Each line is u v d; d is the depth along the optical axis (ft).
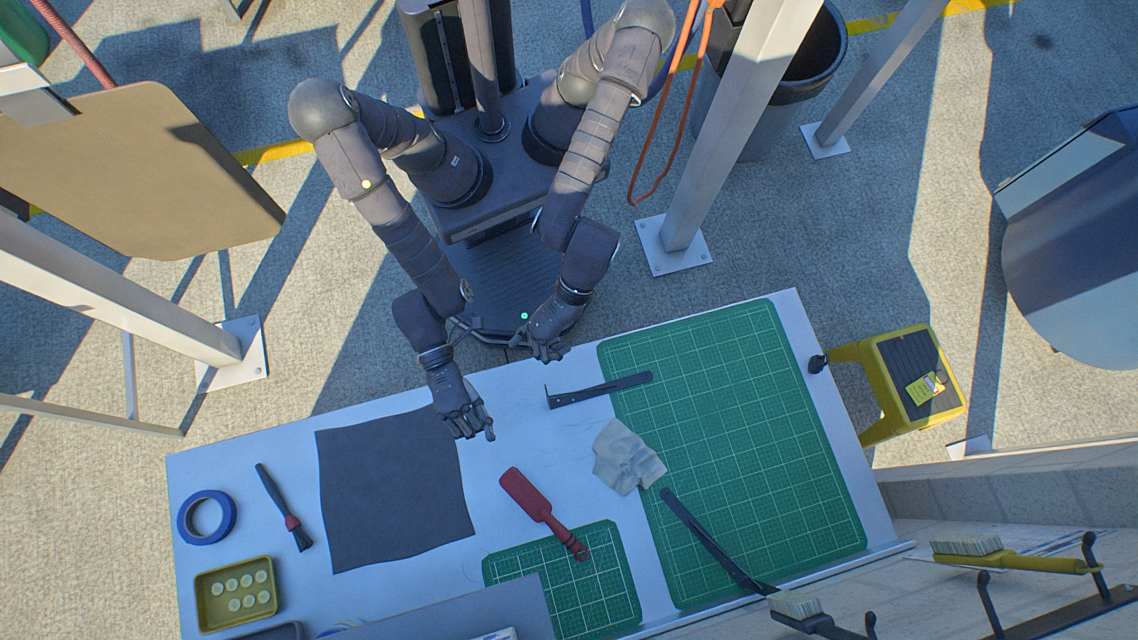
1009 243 7.738
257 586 3.957
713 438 4.365
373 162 2.889
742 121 5.241
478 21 3.573
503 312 6.826
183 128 3.893
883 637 2.651
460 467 4.251
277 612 3.922
